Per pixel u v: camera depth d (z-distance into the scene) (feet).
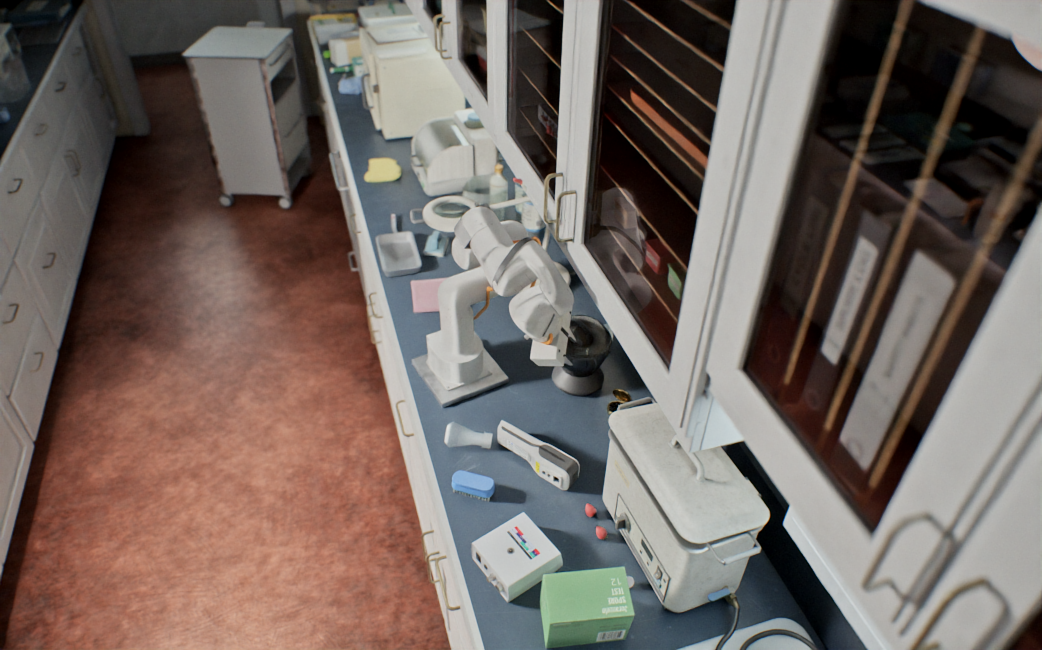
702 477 4.450
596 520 5.230
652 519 4.549
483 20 7.028
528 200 6.805
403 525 8.506
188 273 12.229
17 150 9.688
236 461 9.176
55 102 11.775
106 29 14.762
